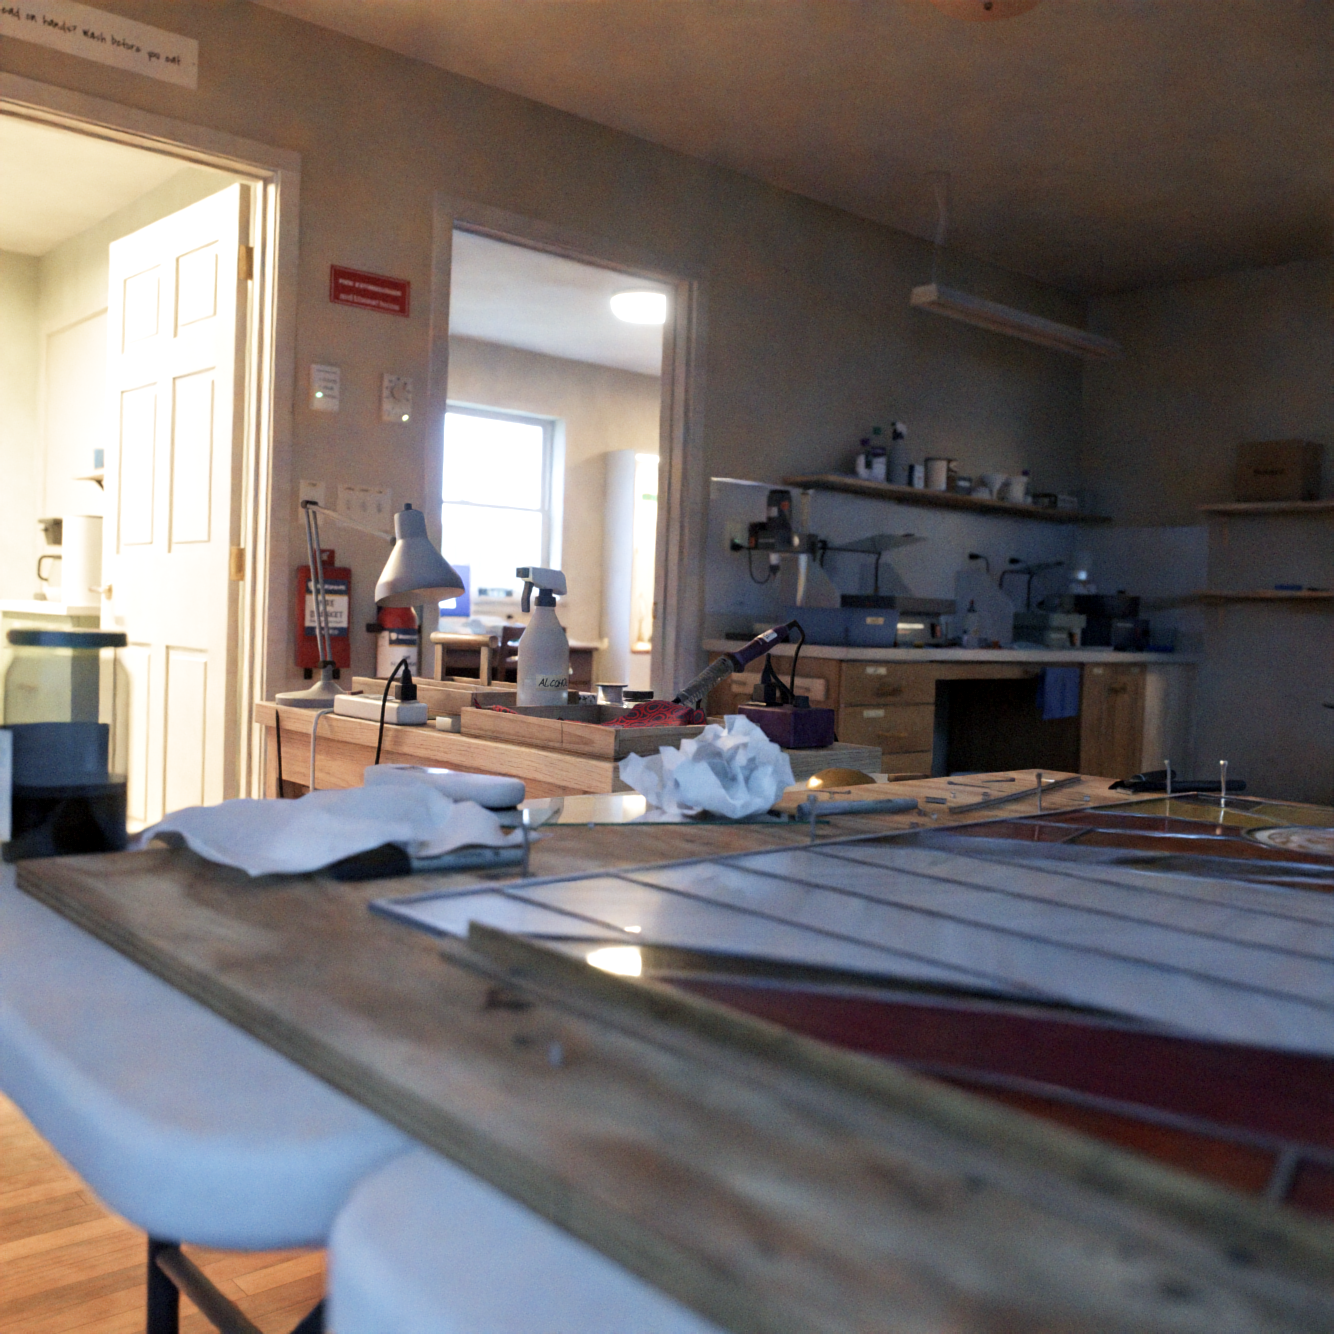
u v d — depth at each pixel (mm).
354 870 849
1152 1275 366
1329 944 754
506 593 7583
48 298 5717
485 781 1154
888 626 4097
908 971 665
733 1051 530
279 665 3384
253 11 3257
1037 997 626
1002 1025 580
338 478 3482
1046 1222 397
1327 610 5084
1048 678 4617
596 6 3219
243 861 875
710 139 4101
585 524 7943
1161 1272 368
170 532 3714
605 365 7958
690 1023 552
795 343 4623
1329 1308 341
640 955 678
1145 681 5155
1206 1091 504
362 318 3504
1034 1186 411
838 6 3170
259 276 3358
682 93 3744
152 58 3097
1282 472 5005
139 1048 575
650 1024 561
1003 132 3944
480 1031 559
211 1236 474
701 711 1812
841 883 882
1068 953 714
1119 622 5197
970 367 5314
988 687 5161
